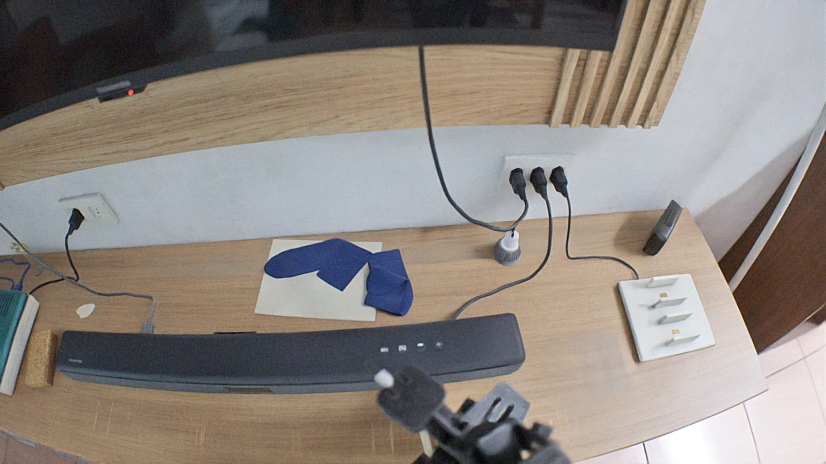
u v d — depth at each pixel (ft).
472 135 1.886
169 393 1.683
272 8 0.900
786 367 3.157
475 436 0.937
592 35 1.031
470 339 1.725
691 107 1.796
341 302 2.046
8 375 1.472
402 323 1.987
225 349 1.668
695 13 1.242
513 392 1.191
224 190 1.999
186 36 0.910
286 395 1.732
